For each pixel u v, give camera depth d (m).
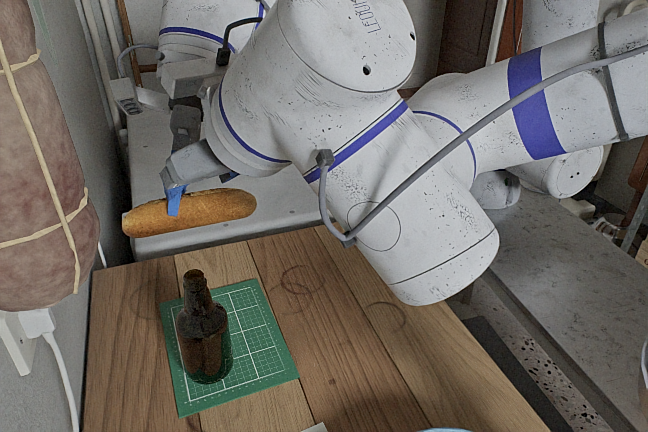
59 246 0.154
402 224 0.355
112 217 1.457
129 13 1.717
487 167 0.465
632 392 0.847
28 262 0.149
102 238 1.197
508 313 2.075
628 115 0.382
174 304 0.856
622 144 2.534
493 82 0.432
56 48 1.105
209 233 1.097
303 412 0.683
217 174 0.514
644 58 0.363
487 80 0.437
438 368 0.747
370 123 0.344
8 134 0.132
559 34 0.930
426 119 0.410
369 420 0.673
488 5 3.467
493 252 0.372
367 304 0.862
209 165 0.485
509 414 0.683
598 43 0.385
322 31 0.295
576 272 1.109
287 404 0.694
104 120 1.774
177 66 0.477
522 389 1.463
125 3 1.698
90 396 0.706
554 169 1.073
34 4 0.132
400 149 0.349
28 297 0.157
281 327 0.816
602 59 0.366
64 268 0.158
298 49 0.303
